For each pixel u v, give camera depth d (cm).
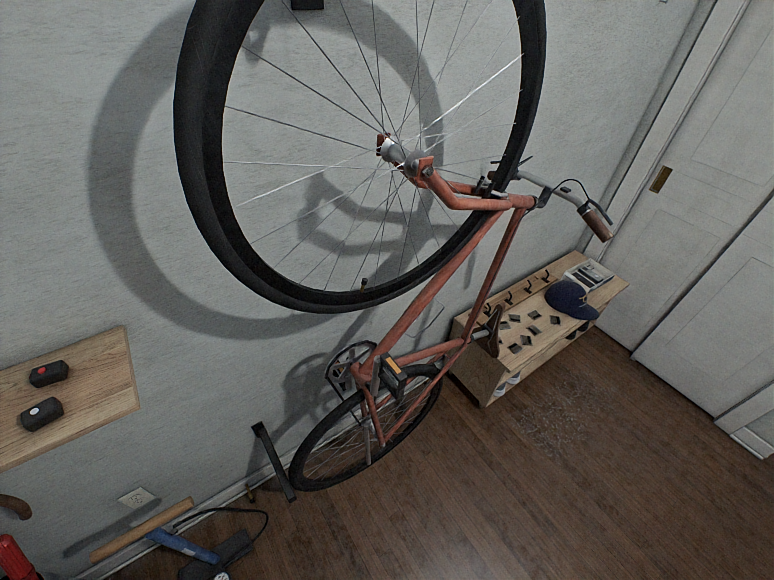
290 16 55.9
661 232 169.9
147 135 54.6
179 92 34.4
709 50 126.3
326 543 135.2
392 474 154.9
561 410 180.0
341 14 60.1
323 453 160.6
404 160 55.7
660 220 168.3
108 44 45.6
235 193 68.9
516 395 185.7
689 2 120.5
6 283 55.0
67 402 58.3
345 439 165.7
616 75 121.8
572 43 98.5
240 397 109.3
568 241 195.2
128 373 63.0
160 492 115.3
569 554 134.4
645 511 146.0
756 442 162.2
